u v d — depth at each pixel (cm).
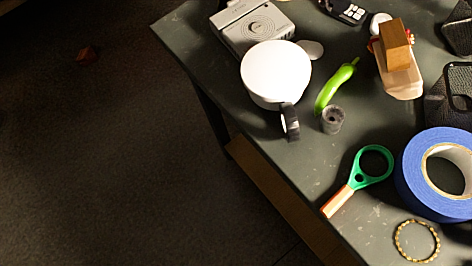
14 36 190.7
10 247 141.4
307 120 59.8
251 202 139.7
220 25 66.1
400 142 56.6
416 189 48.5
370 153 56.3
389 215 52.0
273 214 136.9
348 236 51.3
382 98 60.2
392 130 57.6
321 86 62.4
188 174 147.3
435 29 65.2
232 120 63.0
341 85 62.1
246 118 61.1
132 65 174.6
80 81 173.4
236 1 67.8
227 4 67.4
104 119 162.7
